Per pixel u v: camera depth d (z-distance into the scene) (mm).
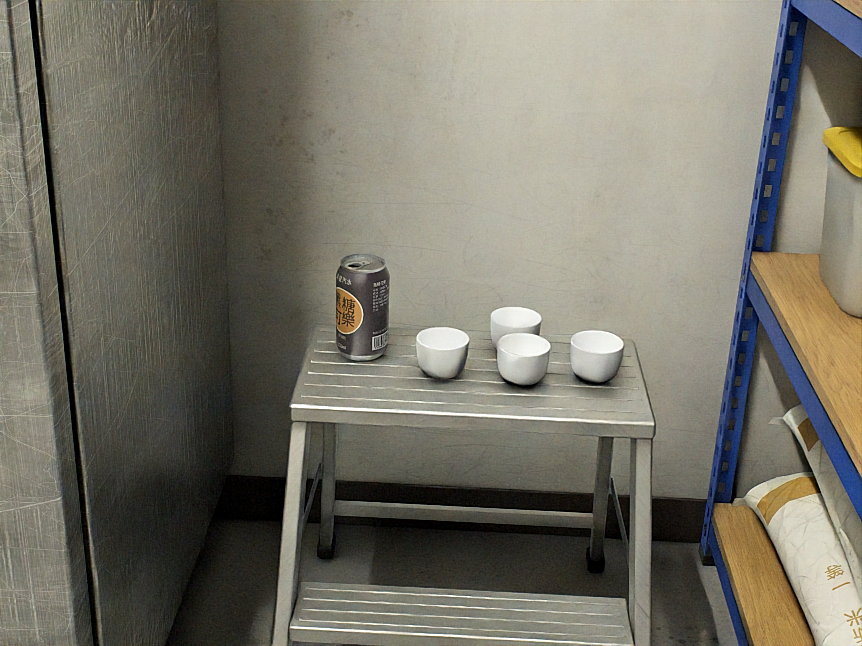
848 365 1425
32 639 1174
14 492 1106
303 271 1840
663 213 1779
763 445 1931
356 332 1477
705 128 1725
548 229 1796
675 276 1819
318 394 1417
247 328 1883
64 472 1108
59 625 1166
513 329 1495
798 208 1768
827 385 1376
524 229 1798
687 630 1801
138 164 1297
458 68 1703
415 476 1981
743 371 1844
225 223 1784
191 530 1651
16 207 992
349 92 1724
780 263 1720
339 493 1993
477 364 1506
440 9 1671
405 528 2017
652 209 1777
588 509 1986
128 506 1322
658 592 1883
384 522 2013
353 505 1841
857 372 1409
